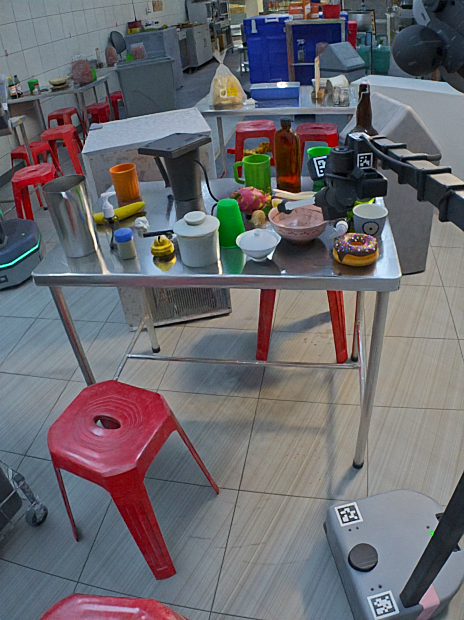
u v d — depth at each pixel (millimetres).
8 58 4013
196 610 1130
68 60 5038
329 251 1079
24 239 2536
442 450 1444
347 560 1055
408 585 898
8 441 1676
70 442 1084
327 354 1886
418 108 2479
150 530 1119
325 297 2199
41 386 1909
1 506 1224
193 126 1731
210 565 1235
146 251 1174
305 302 2185
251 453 1541
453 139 2453
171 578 1212
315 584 1154
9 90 4023
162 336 2096
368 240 1013
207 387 1812
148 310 1878
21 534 1352
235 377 1840
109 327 2192
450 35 362
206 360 1631
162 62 3590
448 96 2333
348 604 1094
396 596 955
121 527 1358
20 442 1668
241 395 1760
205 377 1858
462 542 1177
